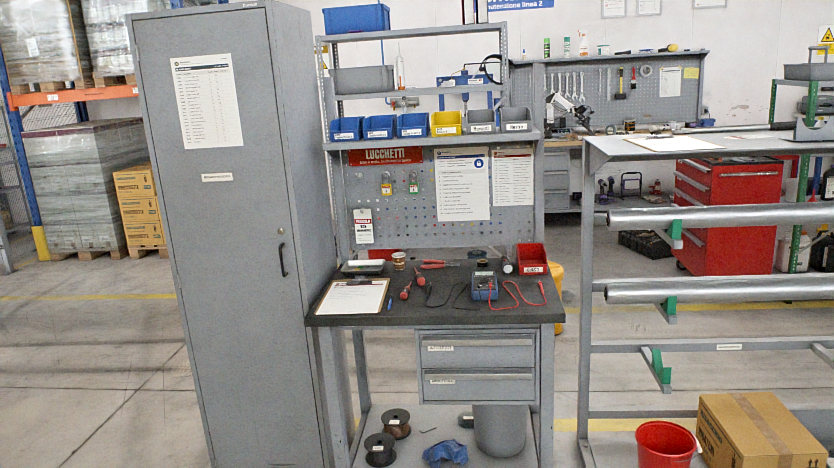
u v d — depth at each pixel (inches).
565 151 217.35
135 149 237.46
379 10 140.14
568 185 220.89
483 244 91.89
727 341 91.17
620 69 228.61
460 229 91.59
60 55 204.02
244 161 75.02
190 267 80.31
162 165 76.41
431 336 75.72
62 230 224.27
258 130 73.63
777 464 76.53
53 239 225.85
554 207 223.91
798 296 77.11
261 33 70.10
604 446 95.62
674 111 232.59
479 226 91.12
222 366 84.40
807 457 75.92
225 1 233.85
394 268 91.50
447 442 85.78
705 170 143.98
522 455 85.96
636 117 234.91
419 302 77.66
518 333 74.51
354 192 91.73
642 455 83.72
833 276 85.97
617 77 231.30
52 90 208.11
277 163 74.62
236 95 72.64
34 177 219.07
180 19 70.65
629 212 76.94
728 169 141.48
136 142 238.20
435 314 73.57
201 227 78.37
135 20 71.73
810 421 90.43
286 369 83.34
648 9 223.75
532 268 84.43
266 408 85.67
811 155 135.88
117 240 223.60
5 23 202.84
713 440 86.40
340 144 80.22
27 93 213.30
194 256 79.75
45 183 219.29
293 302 80.11
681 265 174.56
